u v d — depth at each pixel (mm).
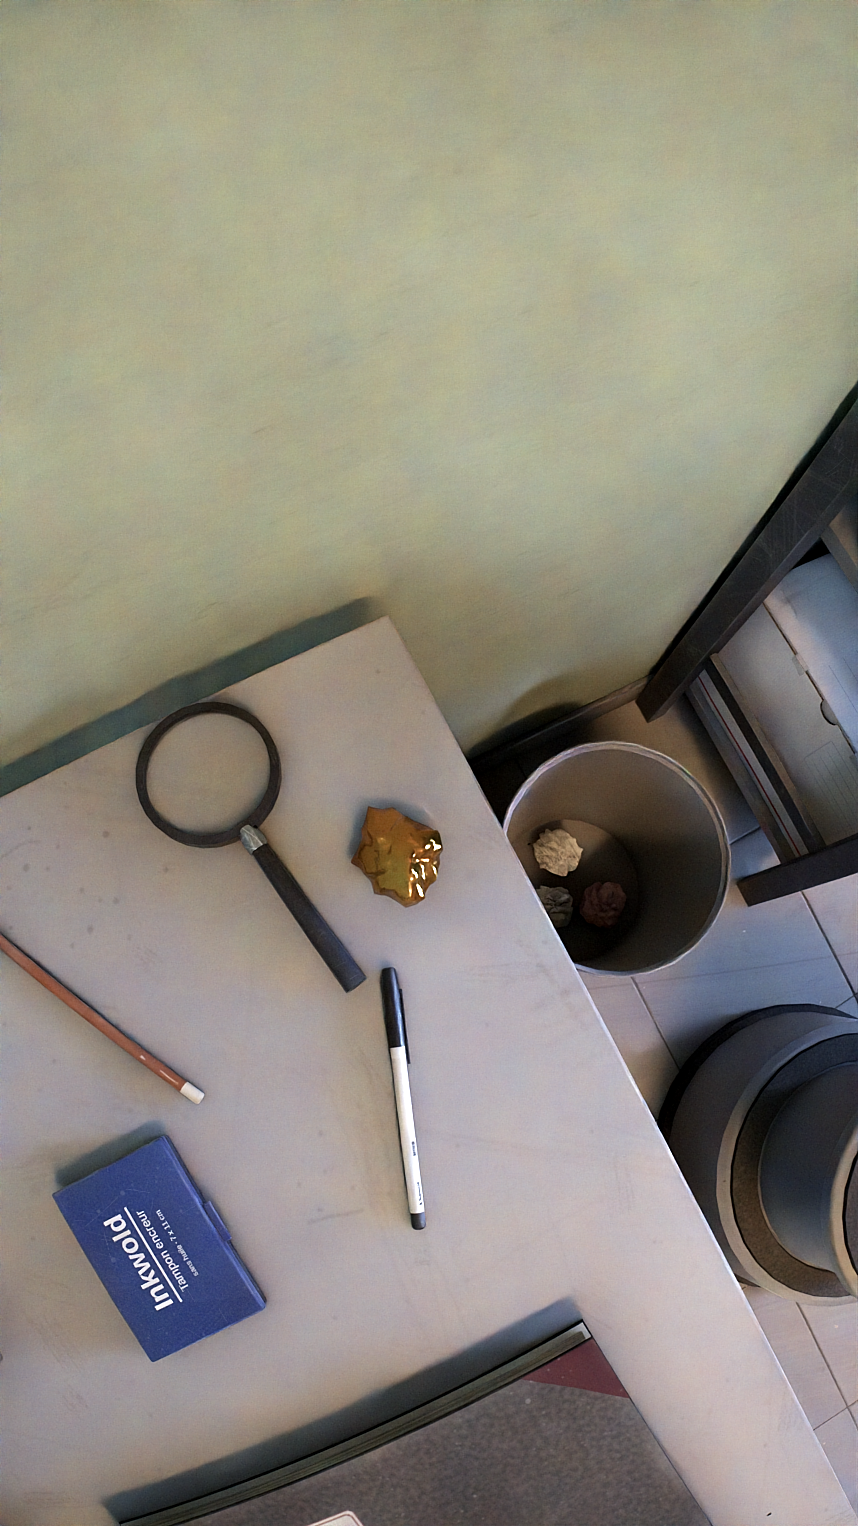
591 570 742
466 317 362
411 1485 370
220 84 203
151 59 185
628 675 1191
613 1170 449
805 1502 393
